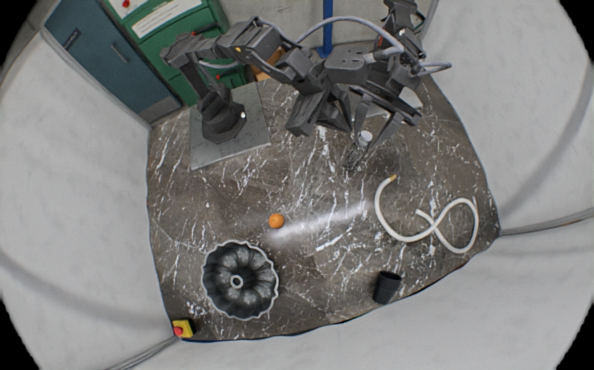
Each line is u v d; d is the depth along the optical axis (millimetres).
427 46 713
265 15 1460
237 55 242
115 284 412
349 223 650
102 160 503
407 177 673
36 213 170
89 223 390
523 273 239
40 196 194
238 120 768
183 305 607
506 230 509
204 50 273
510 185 486
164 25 824
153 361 349
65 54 216
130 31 709
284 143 750
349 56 192
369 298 573
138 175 723
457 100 695
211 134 763
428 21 593
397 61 290
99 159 486
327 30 1649
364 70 188
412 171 677
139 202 693
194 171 755
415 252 598
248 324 578
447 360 182
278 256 640
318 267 620
